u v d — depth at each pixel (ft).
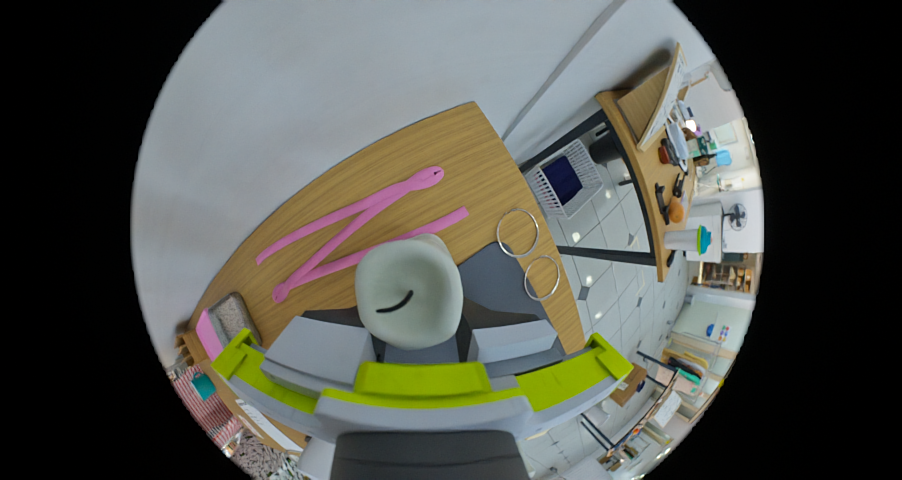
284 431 0.422
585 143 3.884
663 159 0.998
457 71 0.432
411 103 0.495
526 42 0.364
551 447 3.536
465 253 0.601
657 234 0.996
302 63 0.183
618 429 4.207
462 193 0.607
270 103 0.206
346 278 0.559
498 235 0.597
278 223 0.535
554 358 0.199
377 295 0.217
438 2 0.184
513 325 0.239
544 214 3.648
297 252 0.542
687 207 1.107
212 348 0.385
